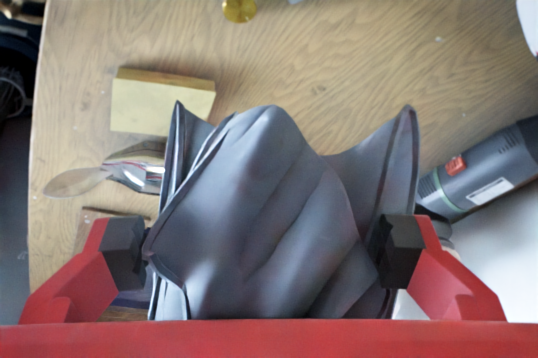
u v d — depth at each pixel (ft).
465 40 0.834
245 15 0.767
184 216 0.363
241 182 0.337
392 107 1.118
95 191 1.467
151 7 0.752
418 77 0.987
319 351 0.251
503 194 1.550
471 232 1.727
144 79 0.938
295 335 0.258
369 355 0.249
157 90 0.970
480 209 1.678
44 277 2.152
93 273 0.348
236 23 0.824
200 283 0.378
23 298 3.127
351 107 1.127
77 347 0.255
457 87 1.007
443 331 0.259
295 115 1.164
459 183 1.248
